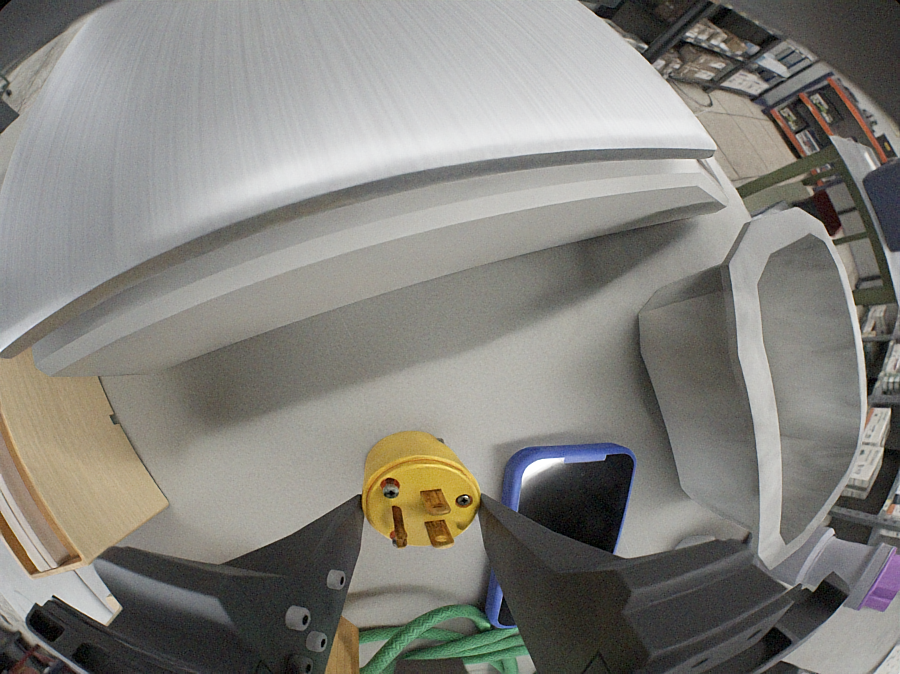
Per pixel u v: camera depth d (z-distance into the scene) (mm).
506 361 158
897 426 1017
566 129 61
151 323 61
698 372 130
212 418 131
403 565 142
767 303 173
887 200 416
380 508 97
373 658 100
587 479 146
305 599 54
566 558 62
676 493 175
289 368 140
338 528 79
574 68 64
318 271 77
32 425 64
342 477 141
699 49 1122
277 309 97
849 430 127
